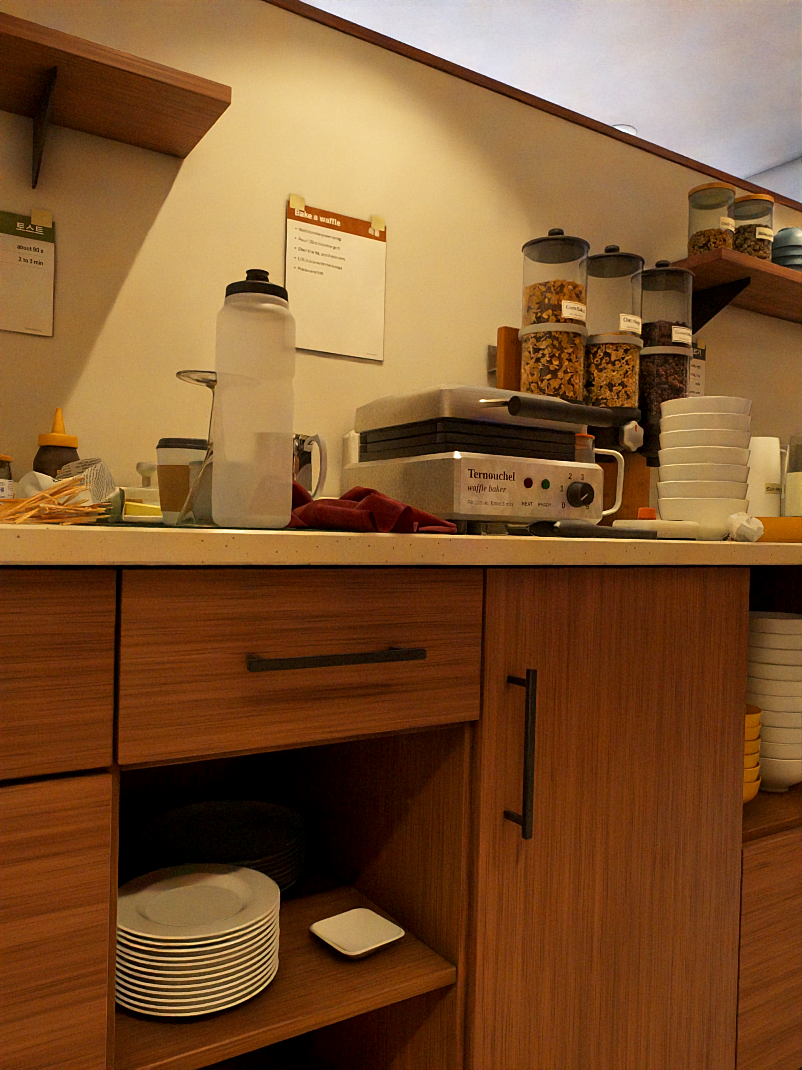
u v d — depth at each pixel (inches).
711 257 68.94
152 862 39.96
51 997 25.73
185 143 50.15
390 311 60.84
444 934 36.00
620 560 37.43
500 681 35.08
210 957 30.52
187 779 52.58
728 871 43.75
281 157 55.93
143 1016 31.06
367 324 59.62
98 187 49.65
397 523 31.72
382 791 40.61
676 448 48.39
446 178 63.24
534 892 36.40
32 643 25.19
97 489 37.07
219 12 53.39
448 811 35.89
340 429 58.85
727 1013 43.99
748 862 44.69
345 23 58.03
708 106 97.73
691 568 41.55
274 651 29.49
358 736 32.34
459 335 64.25
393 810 39.72
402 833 39.01
